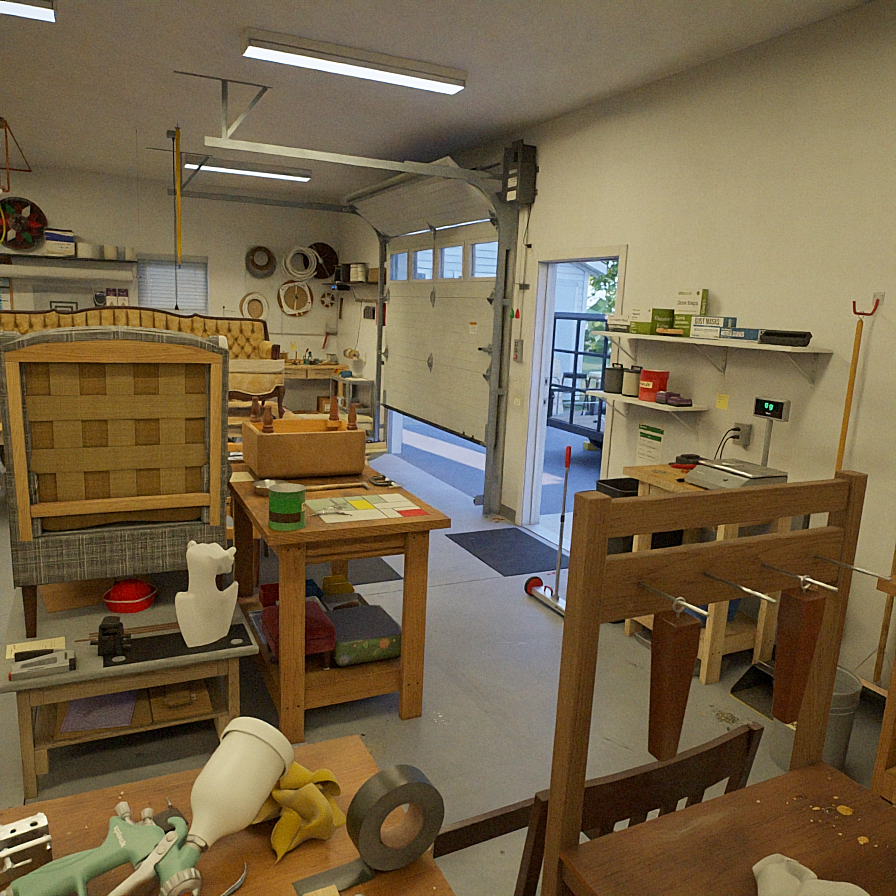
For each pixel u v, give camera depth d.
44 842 1.117
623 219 4.455
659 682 0.946
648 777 1.199
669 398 3.840
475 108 4.911
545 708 3.081
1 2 3.179
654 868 1.003
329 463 3.299
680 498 1.011
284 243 9.297
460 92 4.562
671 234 4.090
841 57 3.113
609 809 1.174
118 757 2.611
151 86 4.717
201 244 8.871
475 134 5.645
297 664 2.691
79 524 2.601
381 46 3.809
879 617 3.066
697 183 3.897
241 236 9.055
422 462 7.863
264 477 3.187
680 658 0.923
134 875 1.052
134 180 8.423
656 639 0.944
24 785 2.354
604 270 13.694
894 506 2.990
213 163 7.086
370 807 1.116
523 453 5.597
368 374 8.755
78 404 2.457
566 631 0.994
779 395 3.482
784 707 1.061
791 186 3.371
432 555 4.927
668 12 3.204
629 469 3.657
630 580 0.994
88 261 8.377
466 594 4.280
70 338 2.354
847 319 3.147
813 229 3.277
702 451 3.946
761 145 3.512
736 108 3.638
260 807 1.173
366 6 3.300
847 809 1.142
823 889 0.898
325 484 3.217
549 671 3.403
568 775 1.010
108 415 2.510
